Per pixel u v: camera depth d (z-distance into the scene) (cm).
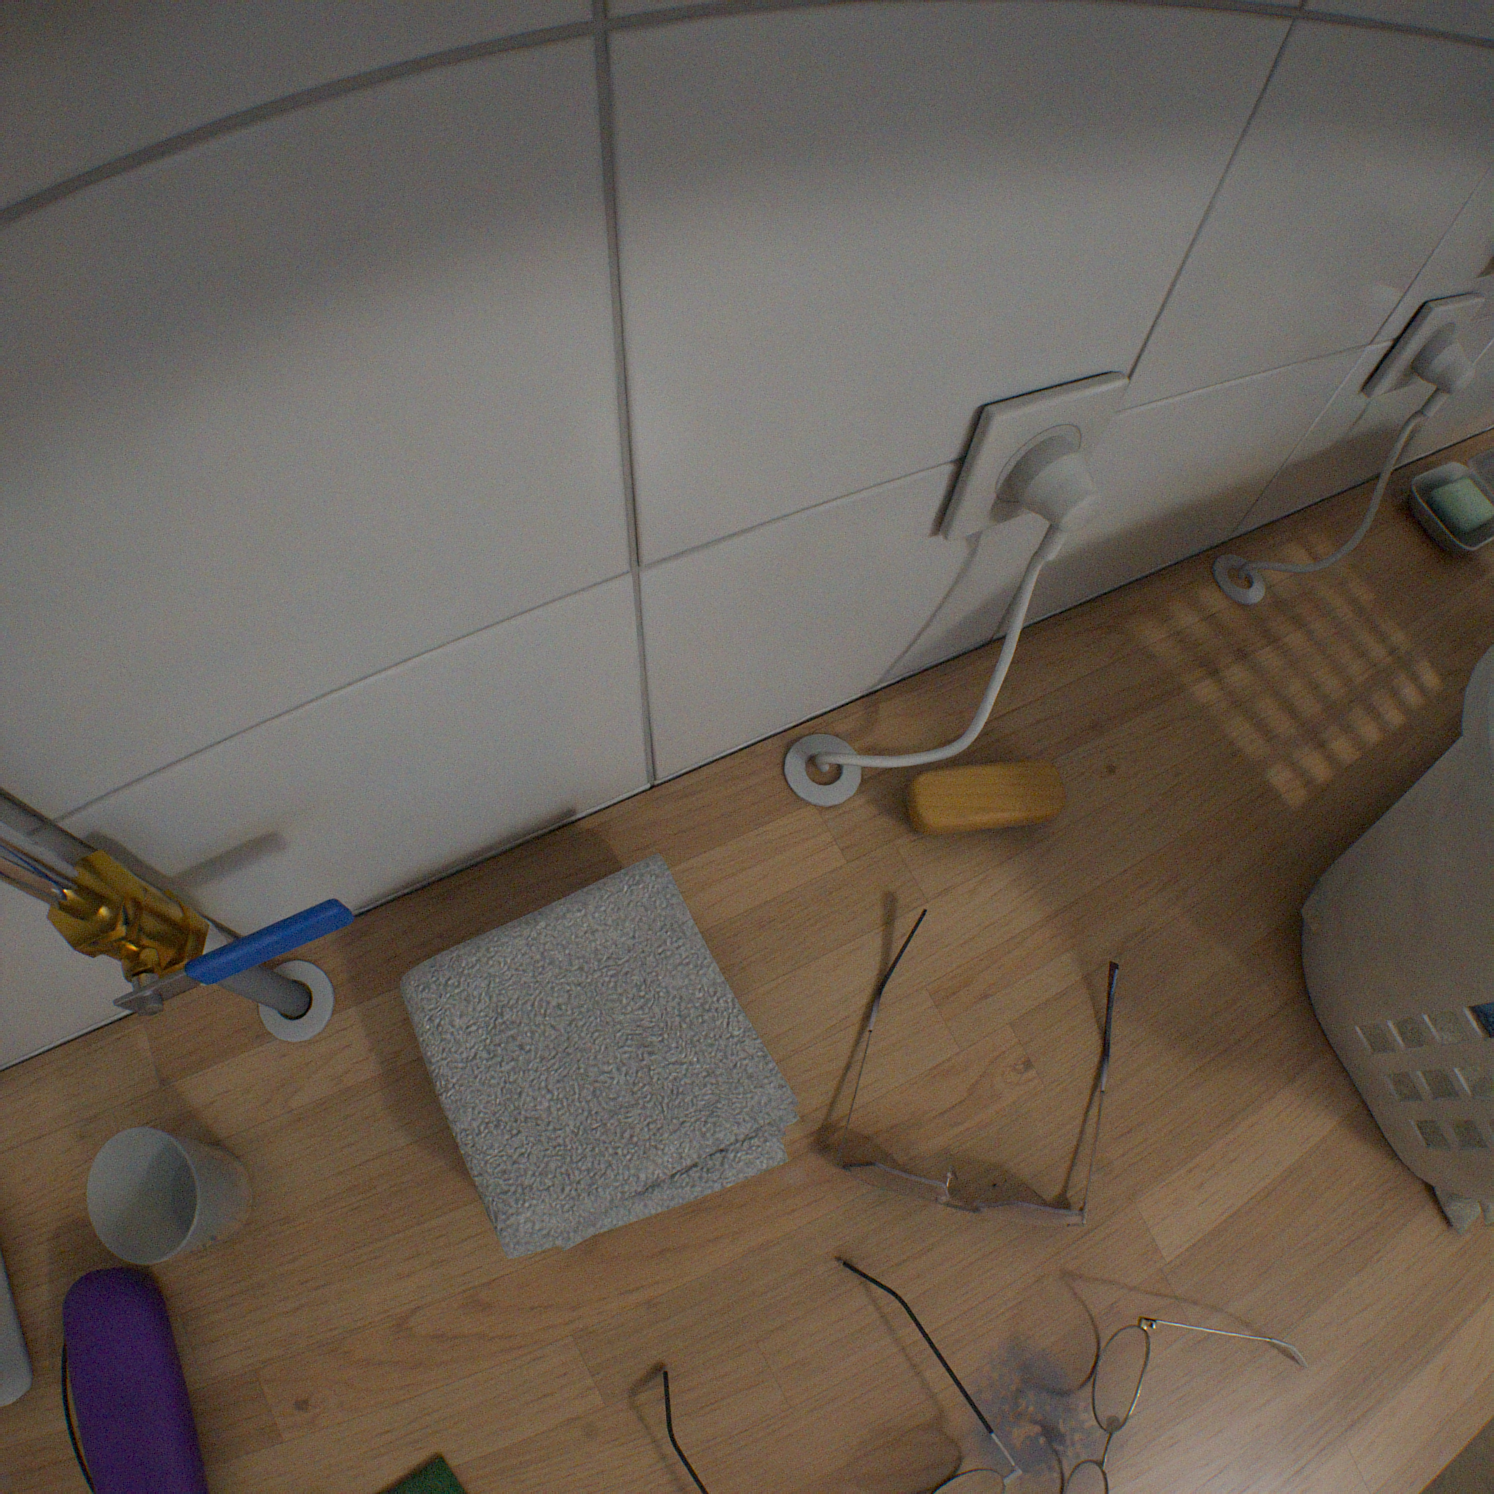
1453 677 57.7
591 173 18.4
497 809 45.7
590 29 15.3
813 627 44.3
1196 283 31.8
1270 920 49.2
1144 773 53.3
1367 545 63.1
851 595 43.2
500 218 18.5
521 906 49.0
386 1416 37.1
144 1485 31.4
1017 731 54.4
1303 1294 39.6
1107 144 23.3
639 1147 37.2
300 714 31.2
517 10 14.1
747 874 50.1
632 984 40.4
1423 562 62.8
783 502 33.9
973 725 47.8
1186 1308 39.7
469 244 18.7
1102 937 48.8
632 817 51.4
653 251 21.2
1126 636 57.8
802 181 21.0
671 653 40.2
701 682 44.0
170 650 25.1
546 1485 36.0
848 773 52.5
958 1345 39.4
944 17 17.6
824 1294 40.6
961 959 48.2
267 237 16.1
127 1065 44.1
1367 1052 42.0
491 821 46.6
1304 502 63.5
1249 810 52.4
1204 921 49.2
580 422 25.6
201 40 11.9
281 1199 41.6
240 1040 45.1
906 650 52.3
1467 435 70.5
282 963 47.1
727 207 20.9
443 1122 43.9
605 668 38.8
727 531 34.0
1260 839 51.5
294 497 22.8
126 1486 31.2
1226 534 61.1
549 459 26.4
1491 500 64.5
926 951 48.4
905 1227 42.0
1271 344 38.8
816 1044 46.1
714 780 52.5
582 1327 39.6
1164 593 59.6
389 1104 44.1
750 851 50.7
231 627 25.7
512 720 38.9
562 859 50.3
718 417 28.1
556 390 24.1
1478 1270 39.3
